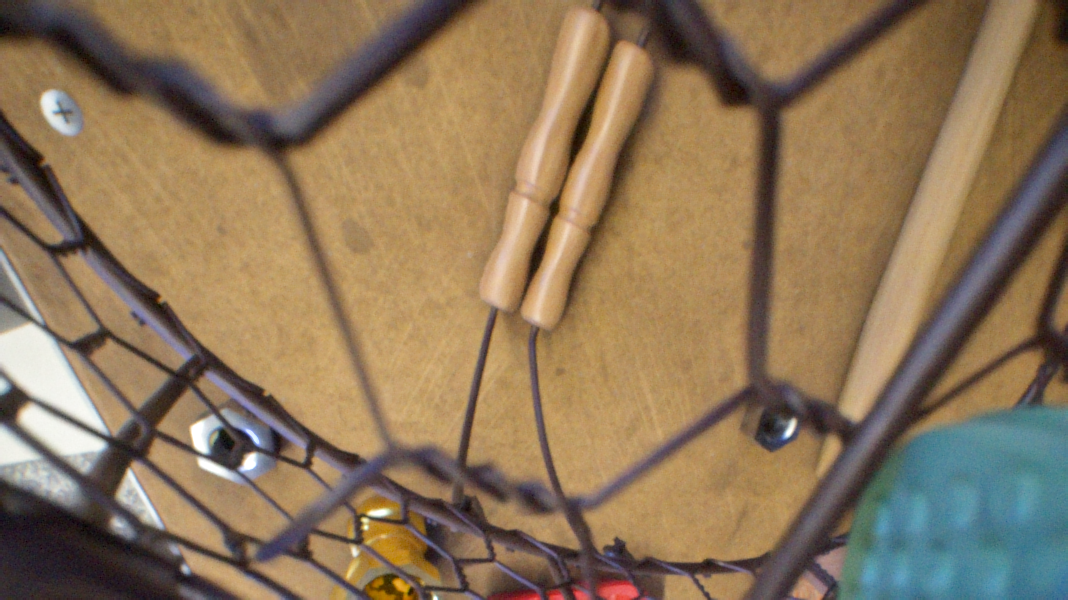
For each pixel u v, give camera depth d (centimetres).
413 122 21.6
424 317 25.5
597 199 23.3
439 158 22.5
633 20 21.9
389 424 27.6
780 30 23.4
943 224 27.0
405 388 26.9
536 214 23.0
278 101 20.2
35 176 9.9
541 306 25.0
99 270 10.8
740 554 39.6
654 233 26.3
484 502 31.5
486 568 34.0
